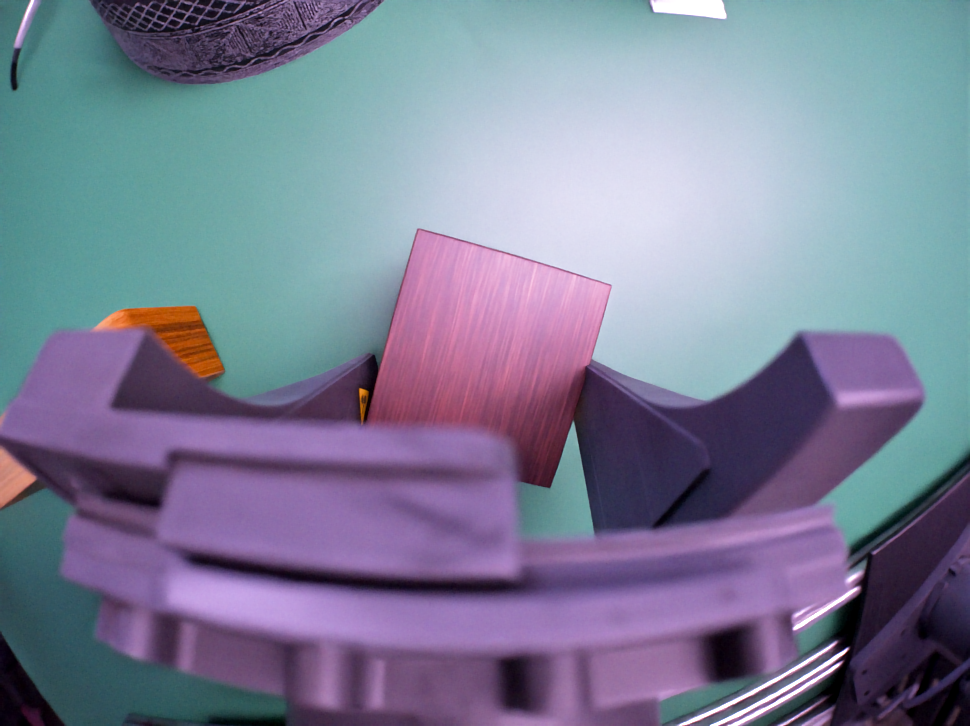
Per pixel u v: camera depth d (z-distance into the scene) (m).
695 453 0.071
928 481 0.223
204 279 0.191
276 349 0.195
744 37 0.191
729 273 0.202
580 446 0.146
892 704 0.213
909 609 0.197
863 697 0.200
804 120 0.197
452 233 0.195
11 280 0.183
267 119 0.186
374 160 0.190
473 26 0.186
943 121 0.201
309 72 0.185
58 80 0.173
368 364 0.148
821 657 0.219
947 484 0.220
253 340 0.195
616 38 0.189
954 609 0.167
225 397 0.064
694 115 0.194
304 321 0.195
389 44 0.185
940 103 0.199
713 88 0.194
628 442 0.103
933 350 0.214
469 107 0.190
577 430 0.150
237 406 0.068
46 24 0.167
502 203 0.195
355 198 0.191
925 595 0.194
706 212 0.199
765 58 0.193
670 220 0.198
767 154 0.198
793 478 0.053
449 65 0.188
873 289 0.207
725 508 0.062
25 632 0.203
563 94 0.191
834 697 0.227
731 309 0.203
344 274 0.194
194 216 0.188
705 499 0.069
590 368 0.133
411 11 0.184
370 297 0.195
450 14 0.185
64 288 0.186
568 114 0.192
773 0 0.189
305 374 0.197
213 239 0.190
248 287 0.192
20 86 0.170
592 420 0.132
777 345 0.206
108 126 0.180
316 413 0.102
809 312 0.206
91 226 0.185
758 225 0.200
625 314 0.201
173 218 0.187
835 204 0.202
